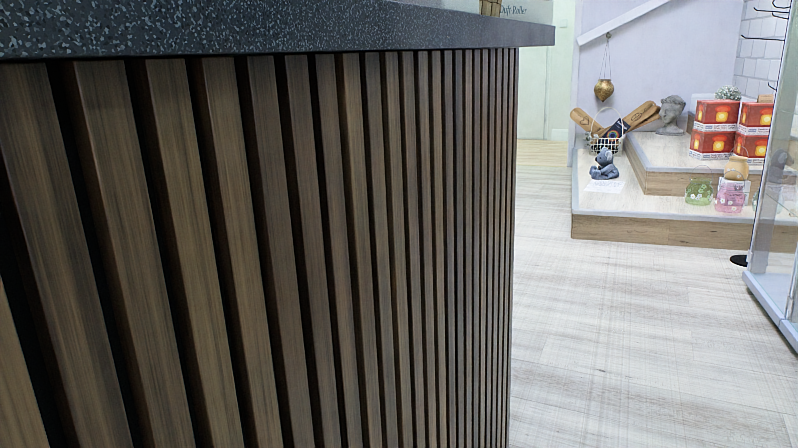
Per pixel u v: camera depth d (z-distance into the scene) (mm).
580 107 4416
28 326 254
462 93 748
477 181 835
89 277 266
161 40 256
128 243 284
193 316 331
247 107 364
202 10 276
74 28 218
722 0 3802
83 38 222
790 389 1563
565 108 5801
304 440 458
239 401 395
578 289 2266
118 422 289
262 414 402
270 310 411
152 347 305
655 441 1381
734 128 3042
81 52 221
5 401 236
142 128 299
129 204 283
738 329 1899
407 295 643
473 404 942
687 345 1812
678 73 4047
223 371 360
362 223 514
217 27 287
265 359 399
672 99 3915
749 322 1943
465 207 797
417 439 705
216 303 348
